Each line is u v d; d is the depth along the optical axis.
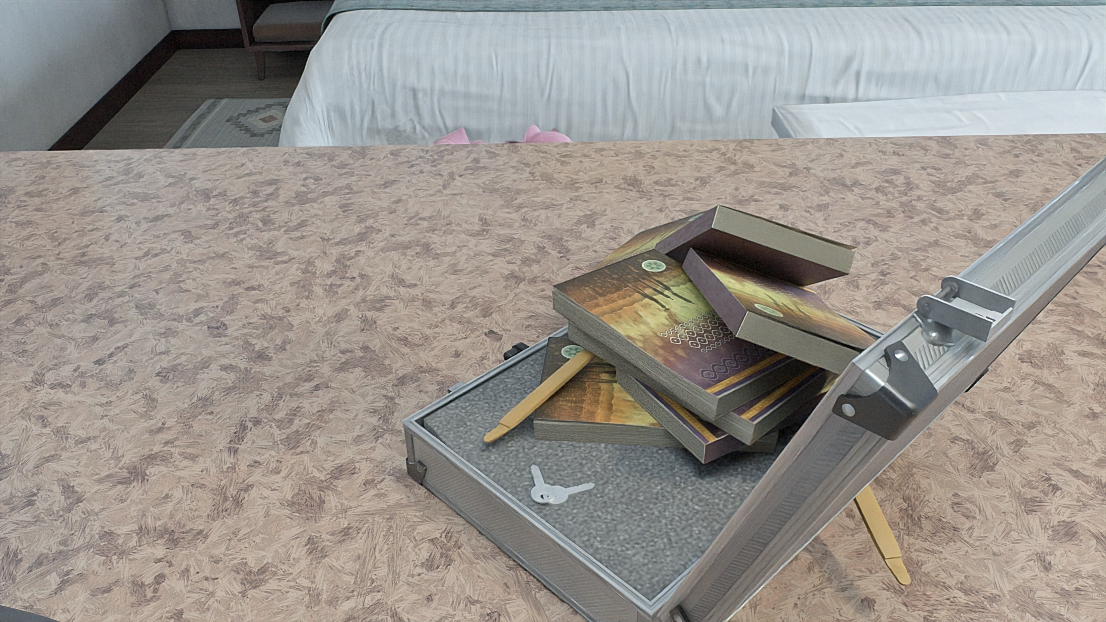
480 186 1.153
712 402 0.597
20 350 0.878
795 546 0.494
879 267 0.978
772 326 0.560
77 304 0.943
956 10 2.004
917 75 1.911
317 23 3.427
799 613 0.615
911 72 1.908
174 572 0.653
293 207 1.114
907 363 0.365
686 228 0.724
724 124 1.951
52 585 0.645
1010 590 0.628
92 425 0.786
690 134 1.961
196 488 0.721
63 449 0.761
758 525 0.445
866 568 0.646
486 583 0.640
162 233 1.065
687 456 0.663
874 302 0.923
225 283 0.972
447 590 0.636
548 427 0.673
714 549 0.478
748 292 0.617
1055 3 2.029
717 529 0.605
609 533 0.604
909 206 1.091
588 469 0.654
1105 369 0.828
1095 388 0.806
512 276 0.975
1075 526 0.675
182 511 0.701
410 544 0.671
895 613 0.614
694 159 1.209
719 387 0.602
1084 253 0.447
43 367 0.855
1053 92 1.774
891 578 0.638
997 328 0.374
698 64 1.894
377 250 1.025
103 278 0.984
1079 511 0.687
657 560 0.585
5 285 0.976
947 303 0.376
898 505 0.695
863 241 1.024
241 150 1.255
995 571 0.642
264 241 1.046
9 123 2.616
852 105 1.765
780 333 0.562
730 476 0.646
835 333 0.586
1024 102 1.733
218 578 0.648
